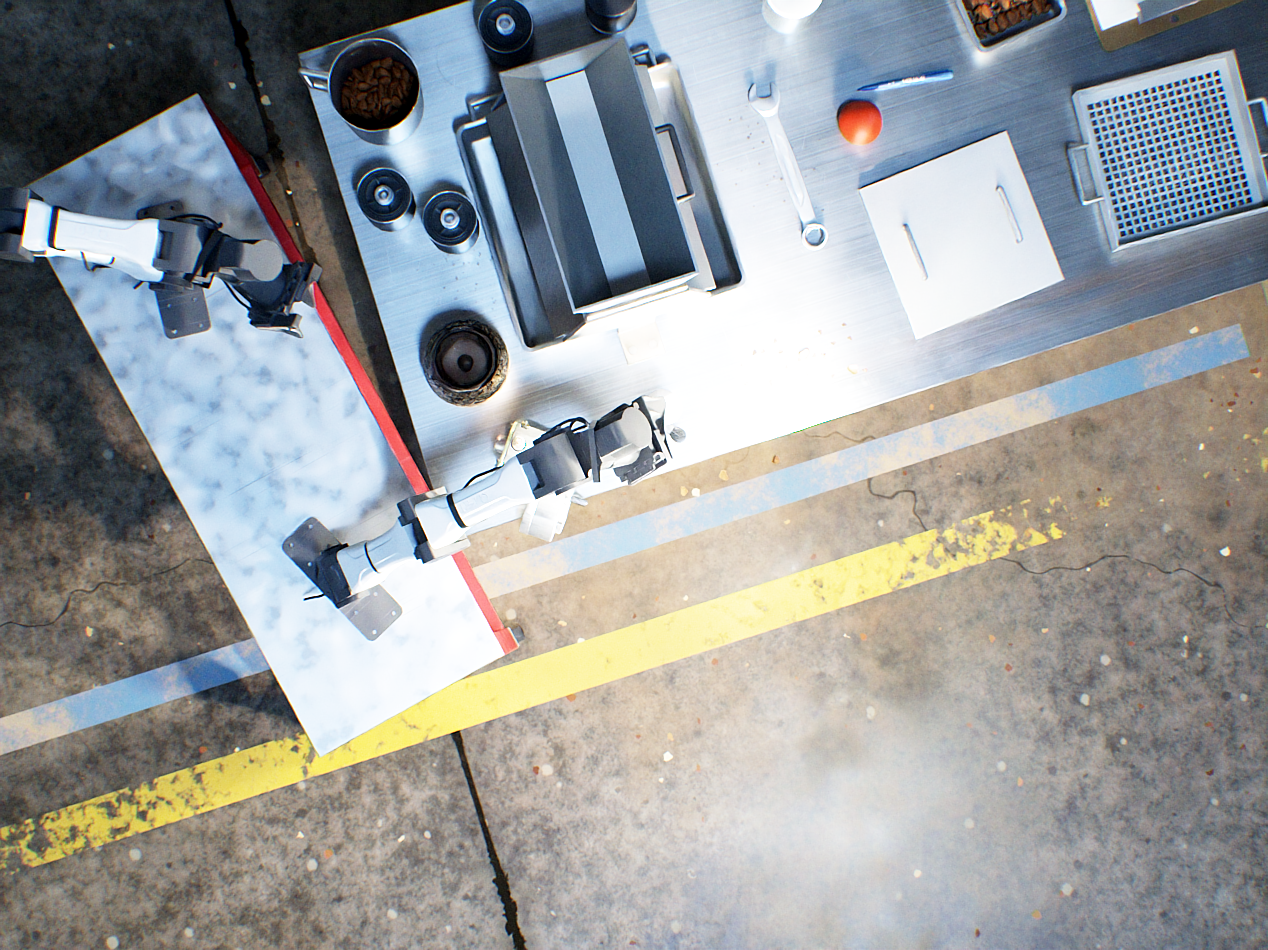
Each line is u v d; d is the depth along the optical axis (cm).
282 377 418.6
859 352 411.2
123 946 482.7
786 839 484.4
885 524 486.5
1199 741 485.6
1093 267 412.0
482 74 412.1
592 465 368.7
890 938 484.0
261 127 487.8
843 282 411.6
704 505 486.2
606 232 384.1
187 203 419.4
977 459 487.0
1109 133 411.6
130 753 483.9
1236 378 487.9
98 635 484.5
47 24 488.1
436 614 417.6
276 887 483.3
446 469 410.1
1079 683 485.8
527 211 394.9
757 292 411.4
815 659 485.5
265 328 398.9
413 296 410.9
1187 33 413.3
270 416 418.4
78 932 482.7
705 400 410.8
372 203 399.4
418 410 410.3
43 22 488.1
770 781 484.7
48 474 485.4
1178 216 412.4
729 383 410.9
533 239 395.4
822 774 484.8
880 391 411.0
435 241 399.0
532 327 410.6
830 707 485.3
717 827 484.4
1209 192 411.4
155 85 487.9
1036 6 410.4
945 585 486.2
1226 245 412.3
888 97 412.6
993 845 484.7
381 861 483.6
